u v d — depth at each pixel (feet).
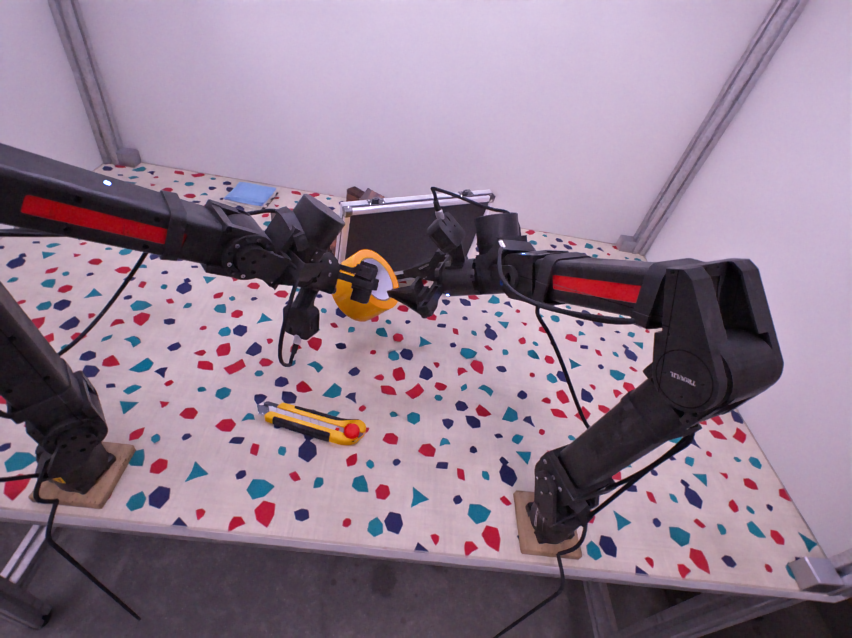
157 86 3.418
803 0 2.783
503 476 2.223
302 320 1.998
